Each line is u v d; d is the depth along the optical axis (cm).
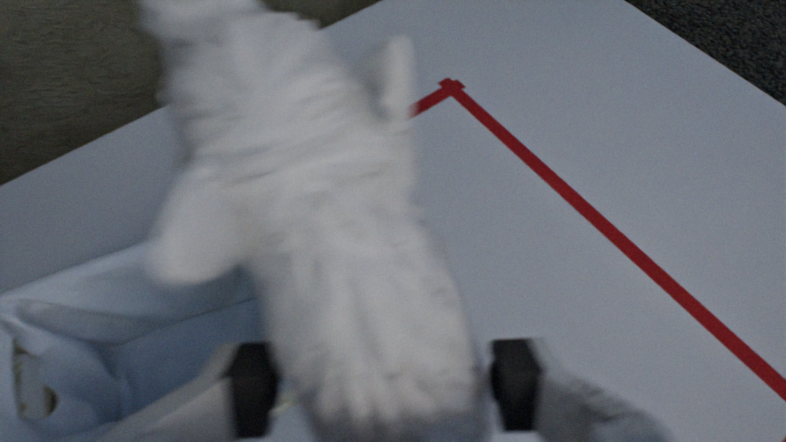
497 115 63.5
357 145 7.8
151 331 45.7
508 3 75.1
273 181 7.4
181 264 6.1
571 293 51.2
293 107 7.3
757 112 65.0
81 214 54.5
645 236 54.9
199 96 7.4
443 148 60.5
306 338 8.2
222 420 10.3
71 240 52.8
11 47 65.2
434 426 10.0
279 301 8.6
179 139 8.3
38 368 46.0
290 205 7.6
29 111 73.1
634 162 60.2
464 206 56.3
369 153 7.9
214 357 10.9
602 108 64.6
